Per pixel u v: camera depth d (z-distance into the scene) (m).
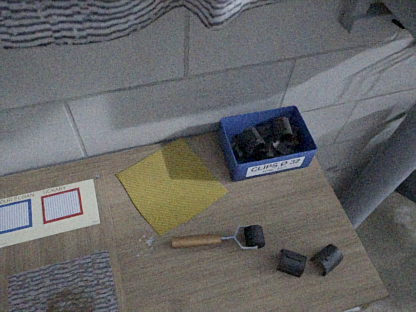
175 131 0.937
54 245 0.780
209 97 0.866
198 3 0.458
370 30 0.832
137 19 0.464
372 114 1.150
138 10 0.453
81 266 0.759
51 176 0.882
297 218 0.847
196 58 0.755
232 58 0.783
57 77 0.696
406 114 1.213
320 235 0.827
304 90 0.948
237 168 0.839
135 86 0.771
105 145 0.904
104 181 0.867
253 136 0.855
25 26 0.449
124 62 0.711
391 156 1.219
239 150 0.887
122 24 0.460
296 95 0.956
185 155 0.926
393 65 0.967
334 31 0.803
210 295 0.750
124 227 0.820
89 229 0.802
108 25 0.457
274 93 0.923
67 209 0.823
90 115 0.804
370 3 0.723
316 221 0.845
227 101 0.897
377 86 1.028
